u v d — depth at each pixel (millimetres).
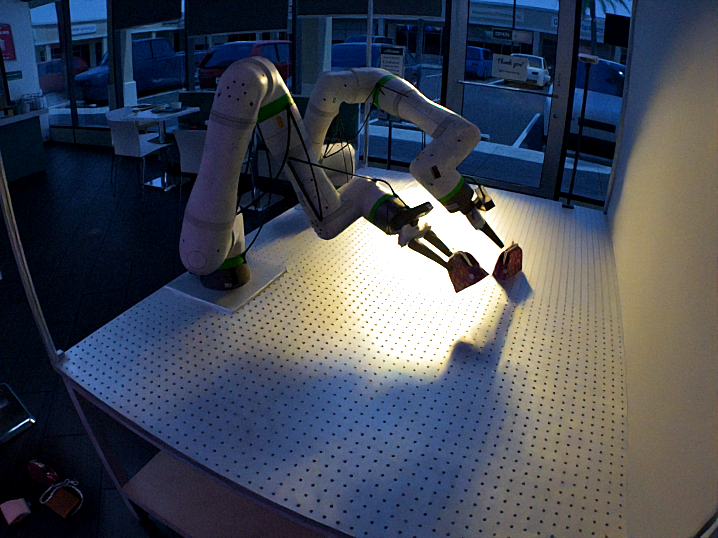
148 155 5161
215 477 789
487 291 1349
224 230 1056
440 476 761
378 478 759
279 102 1093
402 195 2091
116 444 1596
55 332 2211
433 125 1304
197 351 1061
